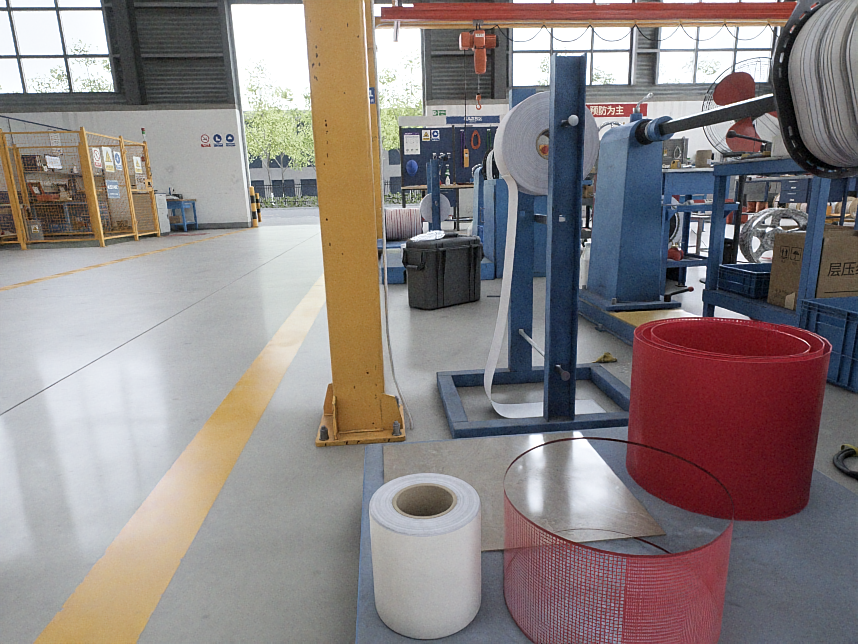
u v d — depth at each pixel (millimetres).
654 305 2710
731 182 14721
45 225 11716
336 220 1462
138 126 13222
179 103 13815
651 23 10889
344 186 1443
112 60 13282
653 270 2744
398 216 6616
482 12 8343
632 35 14353
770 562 815
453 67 14185
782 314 2192
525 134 1507
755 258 4379
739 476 901
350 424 1602
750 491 904
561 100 1383
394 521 682
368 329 1540
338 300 1513
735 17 8682
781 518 919
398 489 755
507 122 1495
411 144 10439
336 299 1512
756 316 2348
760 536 875
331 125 1405
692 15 8614
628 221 2680
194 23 13405
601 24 10810
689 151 14554
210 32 13481
